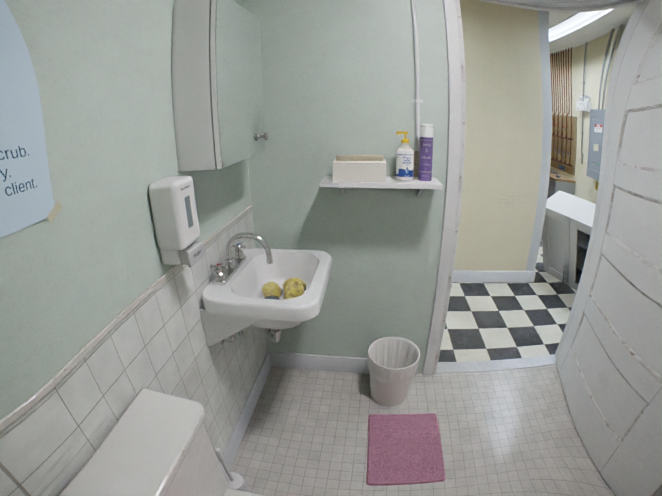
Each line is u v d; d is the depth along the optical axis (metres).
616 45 2.425
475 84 2.297
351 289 1.716
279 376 1.879
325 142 1.479
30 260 0.441
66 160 0.524
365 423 1.527
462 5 2.064
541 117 2.274
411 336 1.766
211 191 1.210
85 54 0.512
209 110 0.895
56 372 0.478
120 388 0.676
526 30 2.024
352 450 1.369
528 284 2.734
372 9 1.233
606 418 1.026
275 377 1.870
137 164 0.774
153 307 0.858
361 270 1.671
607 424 1.011
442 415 1.522
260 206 1.630
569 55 3.137
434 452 1.295
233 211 1.422
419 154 1.363
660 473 0.835
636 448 0.891
